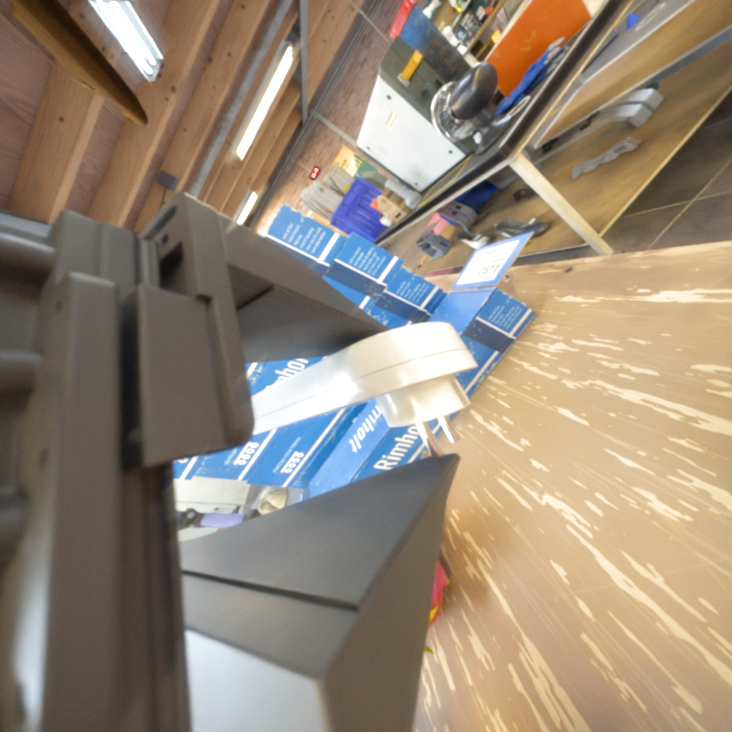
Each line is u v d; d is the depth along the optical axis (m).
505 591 0.176
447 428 0.106
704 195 0.904
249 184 4.045
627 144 1.046
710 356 0.155
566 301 0.259
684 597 0.120
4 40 1.216
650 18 1.802
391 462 0.294
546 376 0.234
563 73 0.669
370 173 2.043
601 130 1.306
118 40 1.445
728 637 0.107
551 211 1.293
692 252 0.191
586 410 0.193
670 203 0.989
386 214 1.519
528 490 0.197
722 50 0.958
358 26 4.169
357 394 0.087
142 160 2.051
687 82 1.014
